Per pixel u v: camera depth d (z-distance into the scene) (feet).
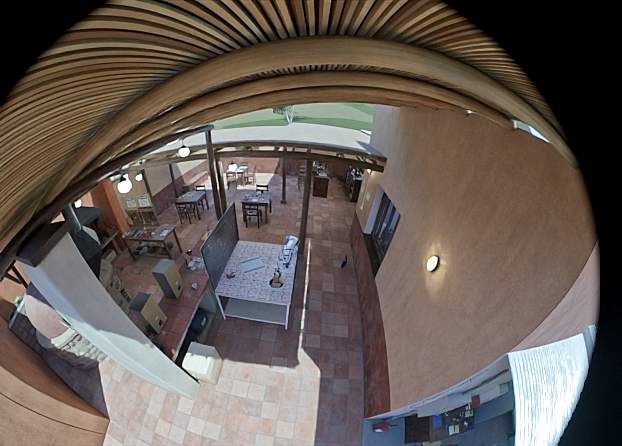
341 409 9.085
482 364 2.681
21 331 6.745
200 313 11.704
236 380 10.312
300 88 3.585
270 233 19.611
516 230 1.978
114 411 7.950
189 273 11.505
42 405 3.213
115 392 8.814
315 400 9.539
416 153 6.204
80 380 8.671
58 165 1.692
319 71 2.084
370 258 12.511
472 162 3.071
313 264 16.641
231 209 11.728
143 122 2.963
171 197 24.727
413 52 0.582
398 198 8.506
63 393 5.683
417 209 6.708
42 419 2.878
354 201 25.186
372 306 11.264
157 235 14.882
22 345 5.918
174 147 11.781
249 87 2.435
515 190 1.780
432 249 5.685
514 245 2.085
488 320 2.821
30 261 1.623
